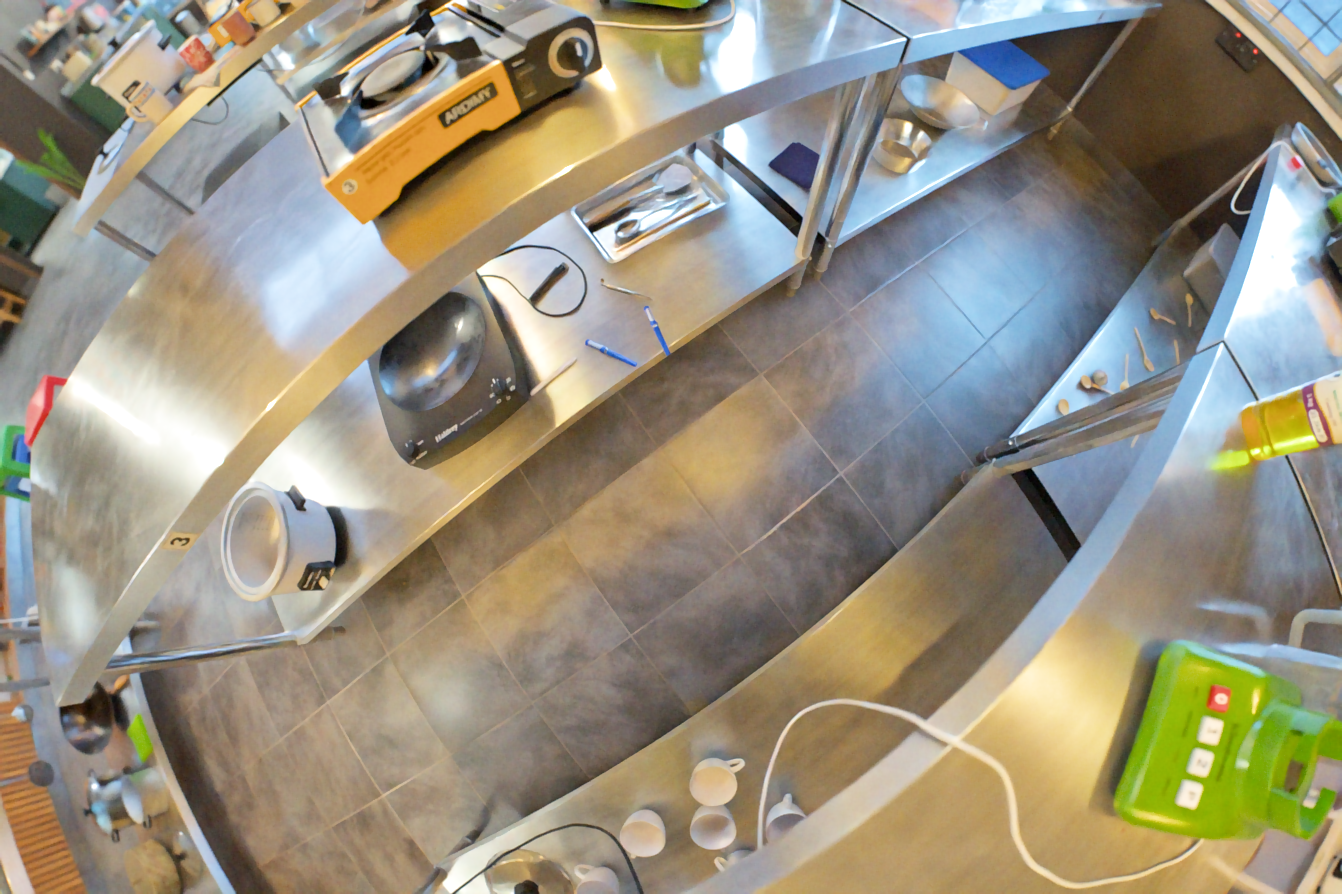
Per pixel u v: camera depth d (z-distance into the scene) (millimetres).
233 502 695
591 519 1106
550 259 1054
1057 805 255
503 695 998
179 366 353
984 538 896
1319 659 259
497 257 1060
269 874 774
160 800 616
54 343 1339
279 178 422
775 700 825
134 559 293
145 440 330
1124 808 224
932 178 1135
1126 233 1374
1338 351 374
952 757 272
